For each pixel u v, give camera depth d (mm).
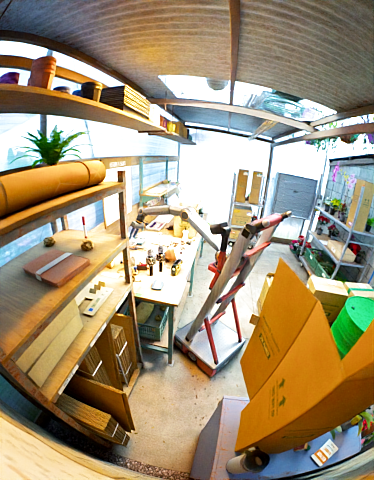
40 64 423
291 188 3971
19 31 279
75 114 899
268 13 334
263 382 535
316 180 3690
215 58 903
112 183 918
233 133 3679
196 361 1782
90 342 814
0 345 389
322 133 1457
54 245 978
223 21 487
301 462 360
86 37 627
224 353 1728
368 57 259
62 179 617
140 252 2042
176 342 1935
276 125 2443
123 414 960
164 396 1473
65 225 1166
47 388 554
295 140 2227
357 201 1927
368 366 148
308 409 238
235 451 478
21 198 463
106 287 1178
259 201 4157
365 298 1389
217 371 1638
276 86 1111
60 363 674
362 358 315
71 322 787
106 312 992
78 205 656
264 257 3947
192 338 1798
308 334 356
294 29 382
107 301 1071
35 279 694
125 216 1048
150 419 1262
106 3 332
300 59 627
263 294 2435
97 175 822
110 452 937
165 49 860
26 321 495
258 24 450
